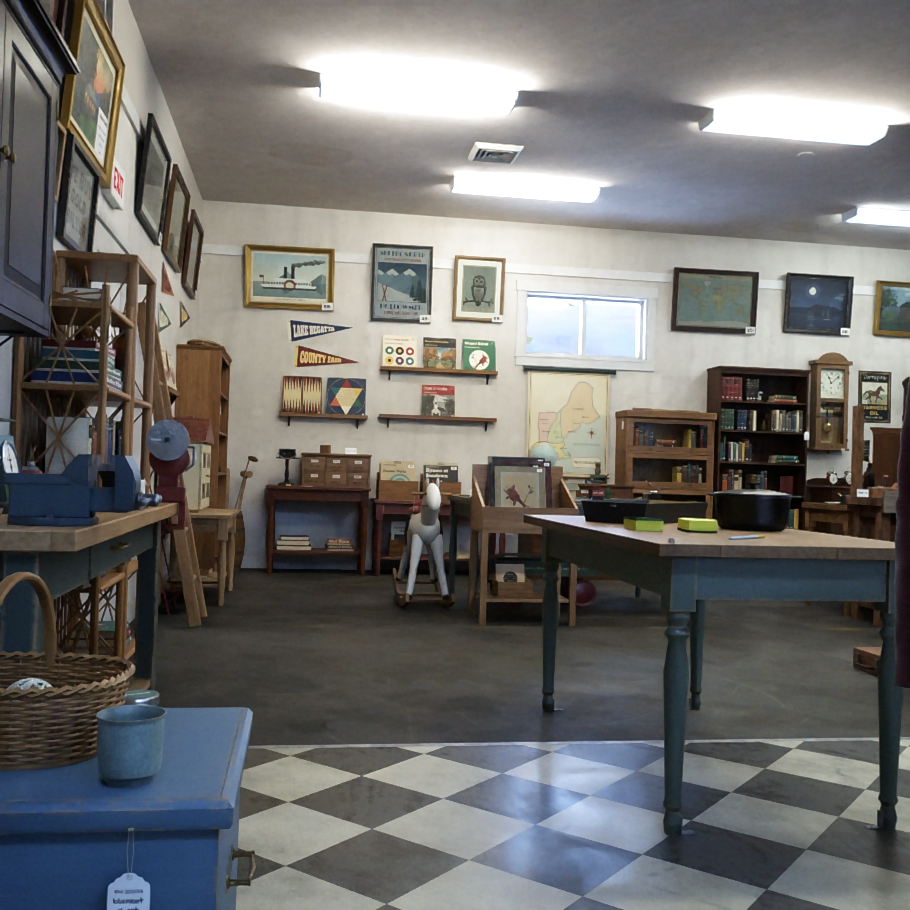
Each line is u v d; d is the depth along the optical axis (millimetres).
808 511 7247
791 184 7709
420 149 7138
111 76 4368
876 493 6509
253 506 8722
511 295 9104
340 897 2077
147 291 4191
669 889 2167
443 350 8973
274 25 5203
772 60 5449
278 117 6572
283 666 4461
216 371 7297
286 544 8404
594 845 2412
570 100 6119
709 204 8338
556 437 9131
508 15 5009
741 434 9428
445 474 8759
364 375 8886
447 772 2962
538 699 3959
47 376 3277
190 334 8099
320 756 3087
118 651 3682
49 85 2667
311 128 6766
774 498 3118
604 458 9201
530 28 5148
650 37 5210
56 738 1259
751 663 4880
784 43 5234
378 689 4052
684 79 5745
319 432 8818
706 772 3041
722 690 4233
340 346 8855
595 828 2529
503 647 5118
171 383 7046
